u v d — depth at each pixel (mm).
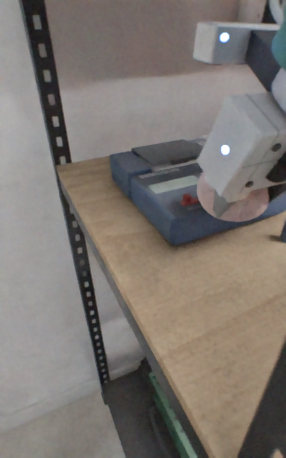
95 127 601
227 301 283
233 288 297
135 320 288
